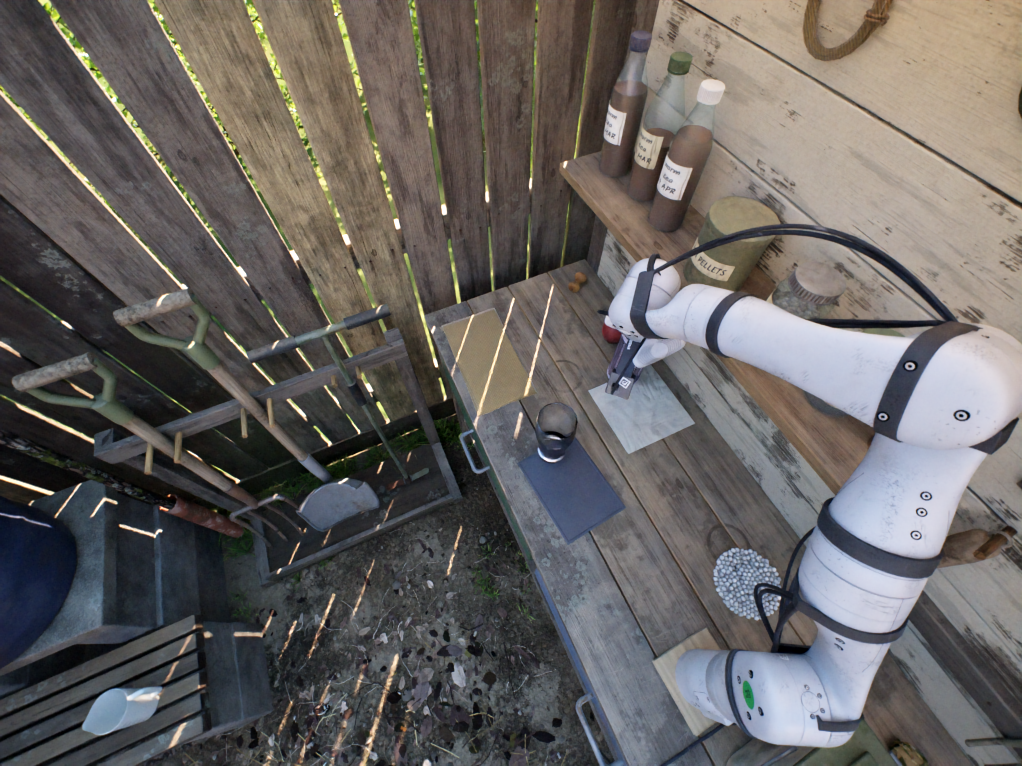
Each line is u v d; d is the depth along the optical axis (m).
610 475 0.978
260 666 1.452
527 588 1.601
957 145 0.458
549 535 0.914
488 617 1.560
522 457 1.004
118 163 0.738
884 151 0.520
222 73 0.701
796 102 0.593
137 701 1.053
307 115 0.800
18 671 1.152
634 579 0.867
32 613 0.963
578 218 1.313
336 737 1.390
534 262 1.388
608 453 1.005
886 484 0.403
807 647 0.548
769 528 0.912
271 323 1.144
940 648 0.668
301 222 0.958
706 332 0.480
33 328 0.893
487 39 0.825
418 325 1.395
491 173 1.063
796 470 0.844
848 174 0.567
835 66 0.535
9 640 0.934
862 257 0.589
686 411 1.056
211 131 0.757
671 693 0.761
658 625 0.825
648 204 0.845
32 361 0.961
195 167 0.790
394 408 1.727
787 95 0.601
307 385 1.172
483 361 1.140
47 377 0.827
